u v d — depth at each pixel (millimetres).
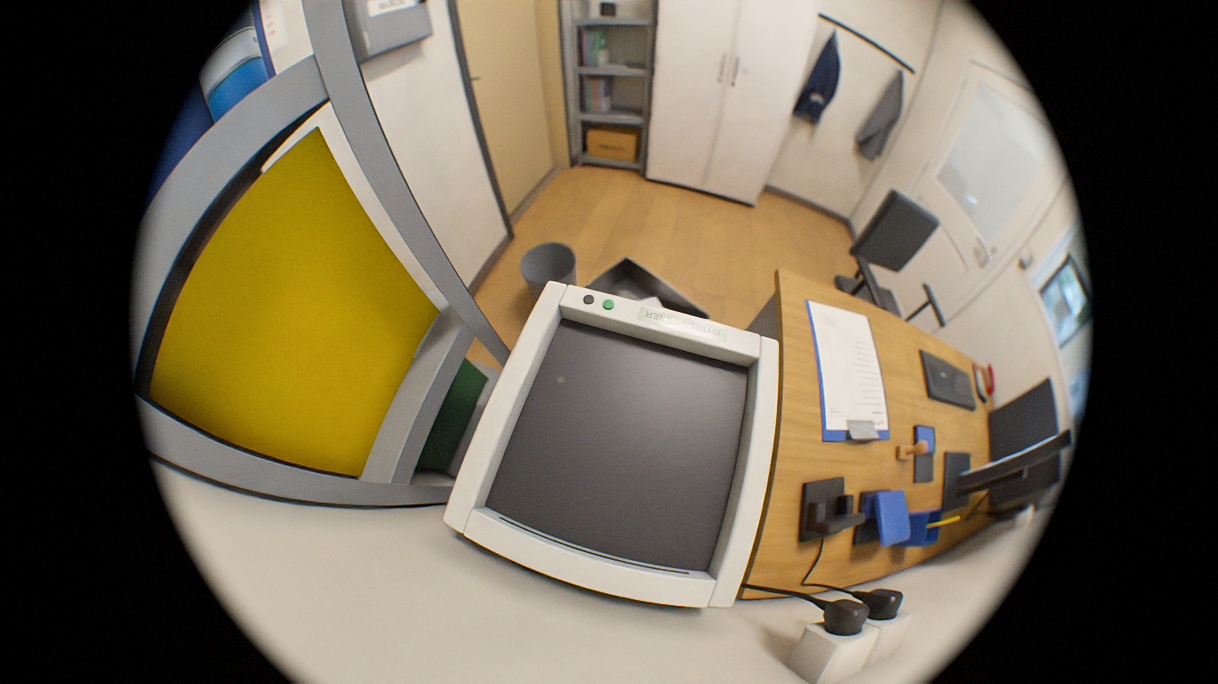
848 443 368
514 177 1702
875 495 269
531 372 357
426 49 518
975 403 316
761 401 318
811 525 278
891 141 1088
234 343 74
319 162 122
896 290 1223
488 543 227
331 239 168
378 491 217
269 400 113
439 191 965
